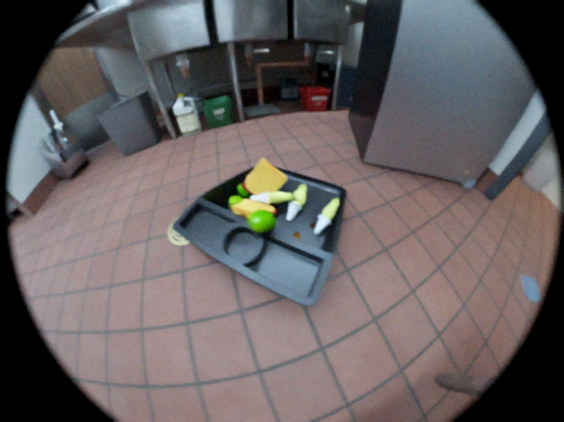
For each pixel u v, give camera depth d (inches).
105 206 22.81
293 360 10.63
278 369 10.09
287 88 54.75
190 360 9.99
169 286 14.71
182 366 9.47
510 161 16.14
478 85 12.17
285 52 47.93
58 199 24.86
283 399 8.25
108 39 18.10
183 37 22.33
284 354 11.00
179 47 23.54
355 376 9.19
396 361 9.43
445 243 17.16
